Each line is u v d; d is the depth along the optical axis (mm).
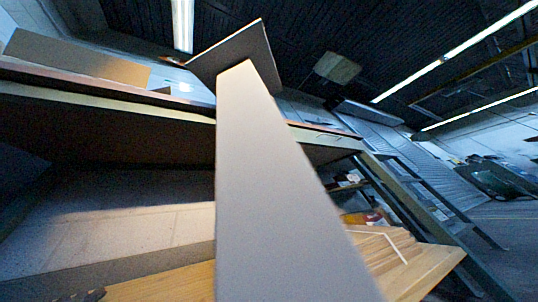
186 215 725
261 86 217
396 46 2762
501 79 4125
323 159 782
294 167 113
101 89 326
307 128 606
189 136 558
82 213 592
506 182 2341
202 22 2125
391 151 2649
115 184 708
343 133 702
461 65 3471
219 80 316
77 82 305
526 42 2470
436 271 329
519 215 1365
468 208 1996
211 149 692
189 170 818
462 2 2285
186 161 802
